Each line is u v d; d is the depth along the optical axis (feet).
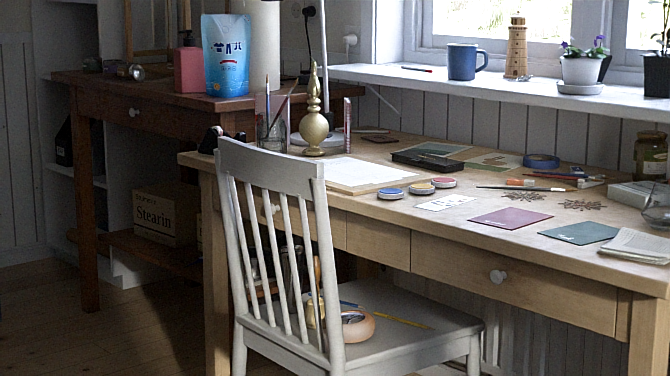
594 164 8.165
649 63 7.515
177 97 9.293
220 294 8.799
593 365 8.152
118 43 12.000
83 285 11.733
